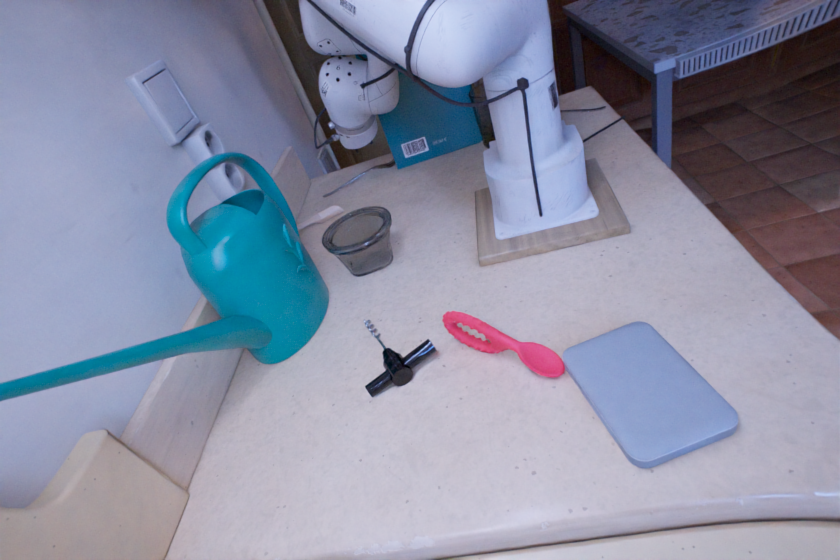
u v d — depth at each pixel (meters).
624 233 0.561
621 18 1.616
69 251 0.448
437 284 0.611
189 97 0.701
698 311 0.447
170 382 0.501
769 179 1.920
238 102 0.846
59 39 0.506
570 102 0.900
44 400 0.393
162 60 0.638
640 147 0.698
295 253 0.588
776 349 0.393
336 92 0.699
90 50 0.539
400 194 0.850
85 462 0.385
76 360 0.428
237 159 0.597
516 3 0.446
